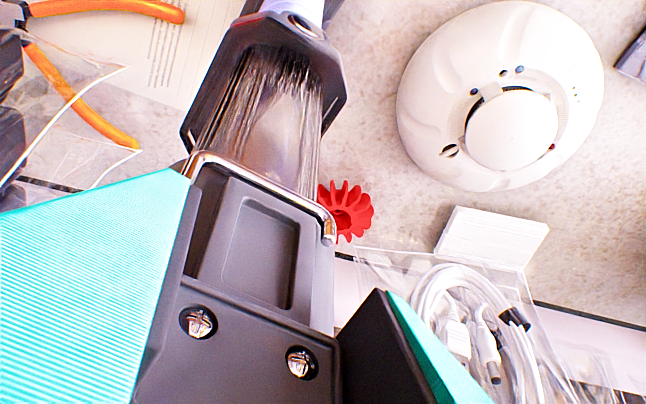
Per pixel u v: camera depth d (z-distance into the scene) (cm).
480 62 30.4
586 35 31.0
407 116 34.2
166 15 32.5
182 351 5.6
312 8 22.9
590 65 30.9
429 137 33.9
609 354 51.8
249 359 5.9
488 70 30.5
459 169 35.1
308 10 22.1
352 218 39.3
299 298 7.4
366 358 6.4
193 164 8.2
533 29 29.8
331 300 8.6
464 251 43.6
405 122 34.6
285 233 8.6
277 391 5.8
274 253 8.1
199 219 7.9
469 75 30.9
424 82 32.2
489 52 30.2
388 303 6.9
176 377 5.3
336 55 16.3
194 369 5.5
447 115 32.5
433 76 31.7
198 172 8.2
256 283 7.4
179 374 5.3
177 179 5.9
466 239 43.0
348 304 47.0
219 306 6.3
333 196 38.1
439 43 31.6
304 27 16.3
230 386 5.6
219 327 6.0
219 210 7.8
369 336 6.6
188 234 5.0
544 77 30.7
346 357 6.8
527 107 30.3
